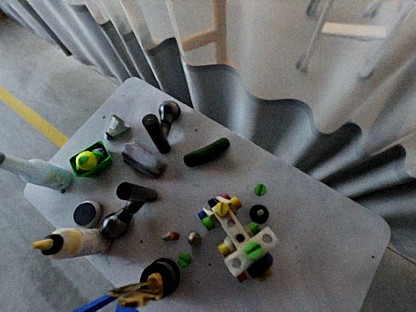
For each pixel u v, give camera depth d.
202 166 0.639
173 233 0.515
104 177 0.661
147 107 0.736
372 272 0.502
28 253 1.342
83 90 1.768
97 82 1.782
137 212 0.611
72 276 1.266
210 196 0.605
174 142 0.677
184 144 0.671
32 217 1.423
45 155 1.584
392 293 1.080
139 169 0.635
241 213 0.580
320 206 0.564
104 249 0.562
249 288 0.516
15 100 1.806
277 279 0.517
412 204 0.706
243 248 0.388
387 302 1.069
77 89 1.778
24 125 1.703
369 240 0.525
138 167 0.636
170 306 0.521
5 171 1.571
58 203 0.647
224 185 0.612
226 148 0.622
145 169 0.629
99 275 1.252
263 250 0.382
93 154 0.626
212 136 0.671
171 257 0.560
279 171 0.609
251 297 0.509
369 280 0.497
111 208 0.623
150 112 0.727
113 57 1.299
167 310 0.518
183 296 0.525
